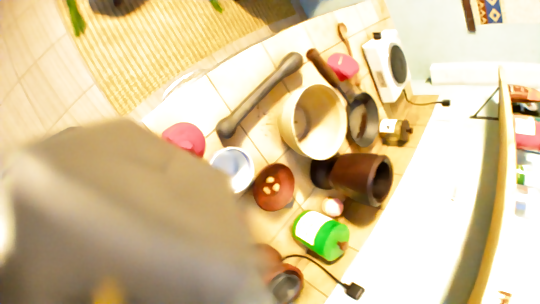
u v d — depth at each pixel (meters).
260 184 0.449
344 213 0.652
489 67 0.722
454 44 0.843
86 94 0.516
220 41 0.924
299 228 0.524
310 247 0.500
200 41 0.850
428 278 0.392
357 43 0.625
